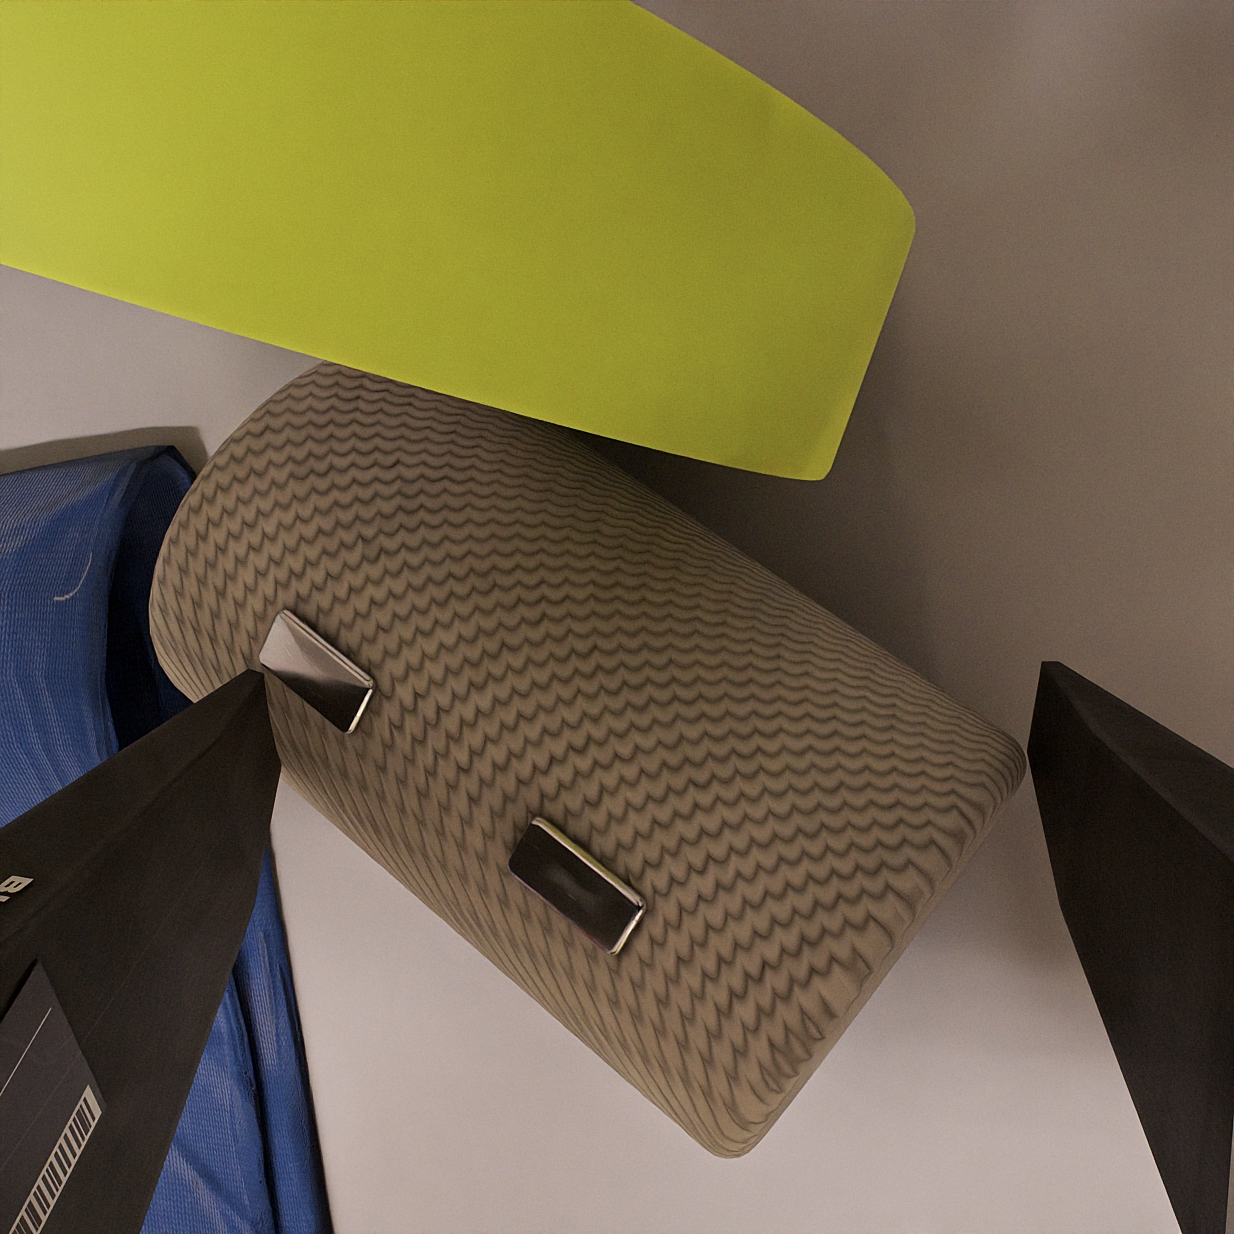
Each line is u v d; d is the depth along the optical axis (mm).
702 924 106
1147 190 133
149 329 185
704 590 119
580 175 62
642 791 109
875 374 145
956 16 140
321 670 119
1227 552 132
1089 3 135
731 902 106
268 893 180
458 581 118
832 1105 151
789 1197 153
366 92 56
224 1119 181
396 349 60
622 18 60
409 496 122
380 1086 176
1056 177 137
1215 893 92
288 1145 180
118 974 98
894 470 145
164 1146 107
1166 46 132
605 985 112
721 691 112
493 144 59
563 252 63
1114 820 106
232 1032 179
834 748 110
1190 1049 98
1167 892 99
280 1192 181
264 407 127
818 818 107
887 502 145
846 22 145
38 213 53
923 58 142
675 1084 112
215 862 112
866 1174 150
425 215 59
